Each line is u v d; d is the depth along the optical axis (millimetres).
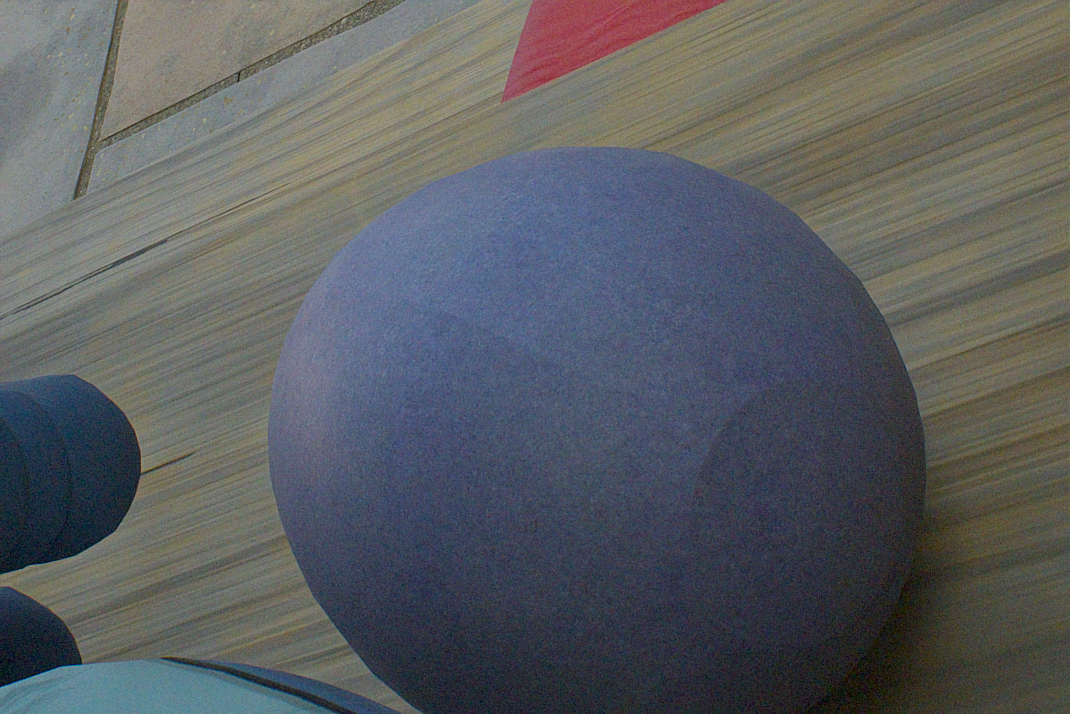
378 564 242
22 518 160
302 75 1819
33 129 2036
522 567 232
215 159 978
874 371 242
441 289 244
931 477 272
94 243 1005
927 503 270
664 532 229
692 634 231
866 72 311
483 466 234
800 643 235
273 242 375
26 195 1990
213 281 380
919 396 279
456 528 235
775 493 230
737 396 232
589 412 232
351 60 1788
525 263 241
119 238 995
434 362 240
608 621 231
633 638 231
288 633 328
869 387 240
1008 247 281
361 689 313
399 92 920
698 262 239
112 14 2051
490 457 234
